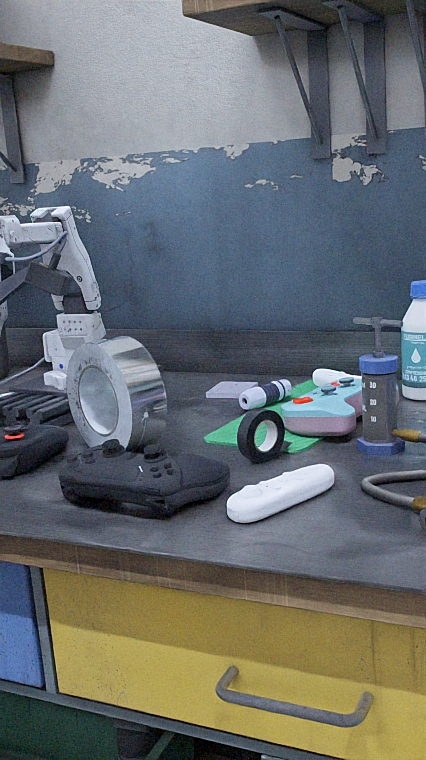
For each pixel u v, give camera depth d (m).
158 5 1.270
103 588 0.787
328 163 1.219
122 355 0.936
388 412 0.912
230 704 0.757
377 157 1.188
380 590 0.645
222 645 0.744
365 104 1.120
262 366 1.326
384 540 0.711
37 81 1.391
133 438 0.938
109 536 0.760
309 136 1.221
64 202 1.426
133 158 1.350
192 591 0.722
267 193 1.269
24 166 1.442
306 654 0.709
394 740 0.693
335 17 1.115
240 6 0.998
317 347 1.279
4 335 1.433
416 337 1.097
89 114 1.365
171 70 1.286
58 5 1.341
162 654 0.776
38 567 0.819
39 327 1.513
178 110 1.298
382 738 0.698
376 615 0.652
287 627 0.711
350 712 0.705
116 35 1.311
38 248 1.472
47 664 0.846
